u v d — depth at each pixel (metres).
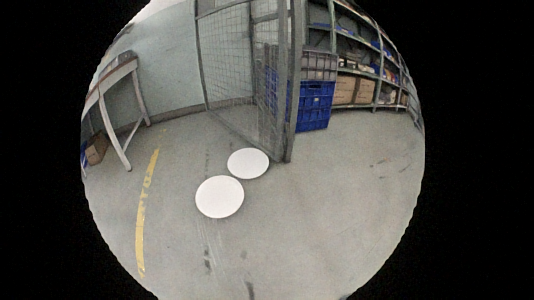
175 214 0.751
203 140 1.230
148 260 0.504
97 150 0.995
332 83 1.026
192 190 0.877
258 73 1.487
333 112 1.509
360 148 1.077
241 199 0.812
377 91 1.347
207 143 1.199
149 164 1.043
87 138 1.189
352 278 0.391
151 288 0.335
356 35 0.935
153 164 1.043
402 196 0.652
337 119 1.404
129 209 0.730
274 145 1.149
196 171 0.989
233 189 0.869
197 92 1.468
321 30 1.230
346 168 0.940
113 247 0.434
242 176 0.919
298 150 1.098
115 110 1.255
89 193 0.694
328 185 0.857
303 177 0.918
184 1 0.813
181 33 1.052
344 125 1.324
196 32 1.013
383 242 0.475
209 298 0.410
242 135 1.175
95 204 0.645
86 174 0.880
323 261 0.530
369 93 1.385
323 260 0.534
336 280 0.424
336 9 1.008
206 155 1.099
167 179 0.937
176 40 1.082
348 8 0.685
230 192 0.854
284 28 0.508
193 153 1.120
